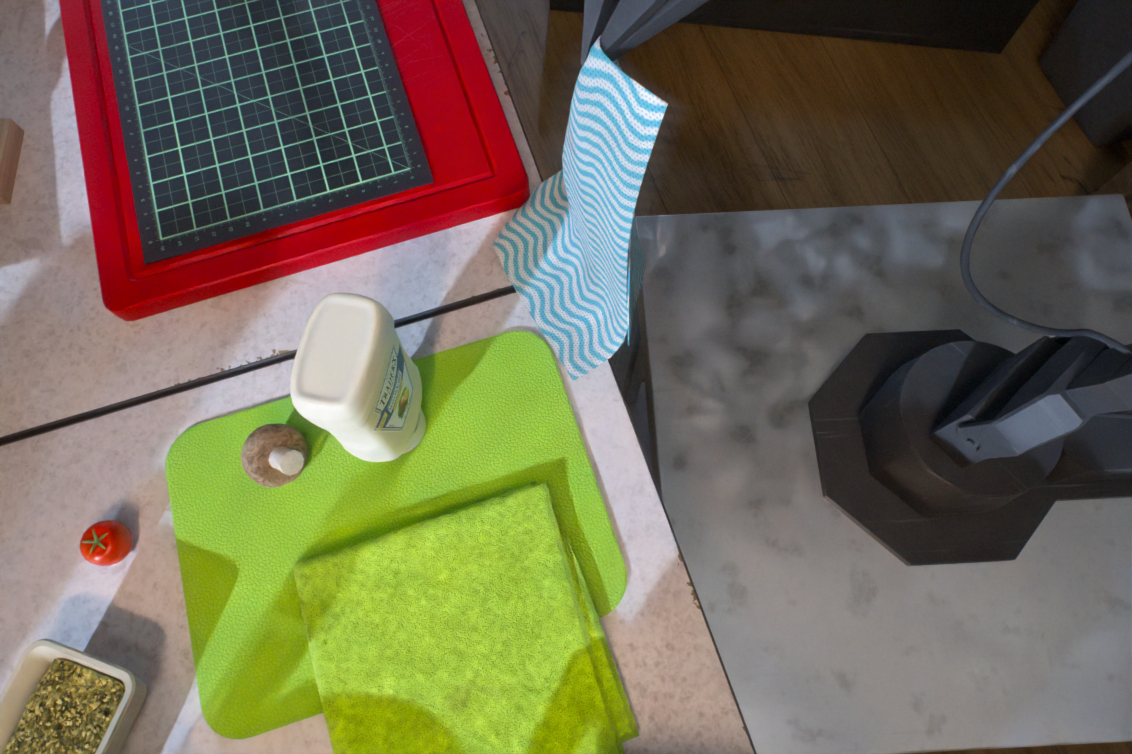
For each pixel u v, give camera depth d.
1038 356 0.510
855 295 0.681
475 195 0.555
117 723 0.420
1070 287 0.683
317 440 0.512
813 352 0.663
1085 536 0.609
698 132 1.483
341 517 0.494
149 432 0.517
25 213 0.575
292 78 0.588
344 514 0.495
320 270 0.557
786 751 0.558
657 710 0.457
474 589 0.469
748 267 0.691
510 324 0.542
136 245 0.543
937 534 0.601
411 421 0.468
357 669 0.454
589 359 0.531
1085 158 1.458
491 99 0.583
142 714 0.458
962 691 0.571
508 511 0.484
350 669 0.454
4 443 0.523
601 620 0.475
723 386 0.653
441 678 0.453
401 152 0.565
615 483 0.503
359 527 0.492
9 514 0.499
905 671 0.576
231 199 0.552
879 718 0.565
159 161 0.564
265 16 0.609
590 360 0.530
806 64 1.537
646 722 0.455
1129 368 0.409
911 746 0.559
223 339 0.540
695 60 1.542
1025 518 0.605
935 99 1.506
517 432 0.513
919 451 0.549
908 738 0.561
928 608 0.591
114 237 0.545
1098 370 0.439
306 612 0.466
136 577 0.485
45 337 0.541
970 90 1.513
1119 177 1.256
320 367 0.374
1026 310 0.675
